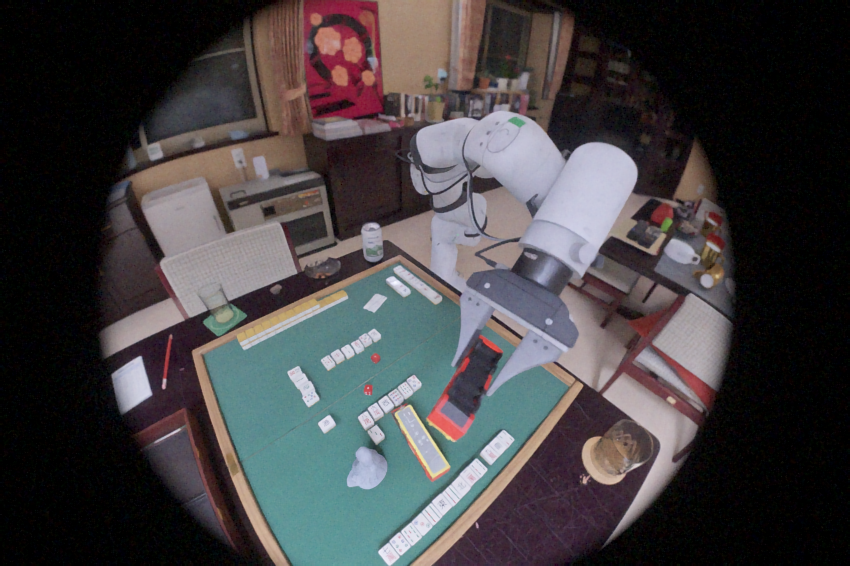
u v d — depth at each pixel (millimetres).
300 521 385
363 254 963
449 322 715
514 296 288
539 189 315
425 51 2092
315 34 1541
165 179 1482
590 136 2708
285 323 674
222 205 1793
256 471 437
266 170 1710
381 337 673
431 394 564
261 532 358
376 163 1999
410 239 2166
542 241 265
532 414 533
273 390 557
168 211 1404
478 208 780
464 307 320
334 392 561
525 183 310
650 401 1150
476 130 347
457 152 486
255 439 479
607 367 1300
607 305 1424
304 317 706
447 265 987
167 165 1451
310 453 468
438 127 503
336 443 484
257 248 959
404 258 913
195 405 528
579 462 469
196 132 1495
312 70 1648
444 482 440
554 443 498
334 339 665
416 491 429
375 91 1978
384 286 818
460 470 455
